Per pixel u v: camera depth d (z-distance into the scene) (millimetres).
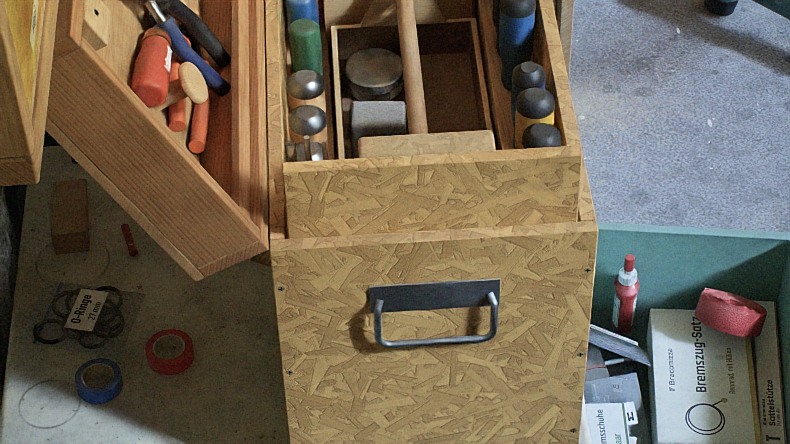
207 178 1254
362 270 1326
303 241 1310
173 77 1388
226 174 1366
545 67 1480
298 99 1446
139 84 1316
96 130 1208
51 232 1717
